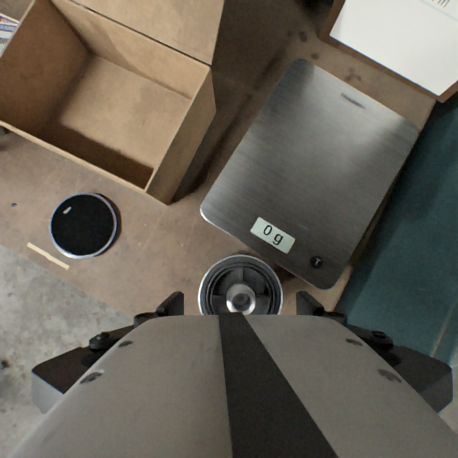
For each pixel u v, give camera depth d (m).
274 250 0.296
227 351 0.056
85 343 1.125
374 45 0.325
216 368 0.057
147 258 0.319
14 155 0.326
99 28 0.275
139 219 0.323
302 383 0.051
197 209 0.326
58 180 0.325
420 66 0.321
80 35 0.307
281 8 0.355
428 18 0.278
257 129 0.309
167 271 0.318
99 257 0.318
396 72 0.340
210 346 0.069
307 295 0.153
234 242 0.324
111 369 0.061
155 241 0.321
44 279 1.145
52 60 0.299
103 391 0.052
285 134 0.309
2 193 0.322
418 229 0.301
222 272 0.203
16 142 0.328
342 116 0.313
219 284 0.202
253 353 0.054
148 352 0.068
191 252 0.321
